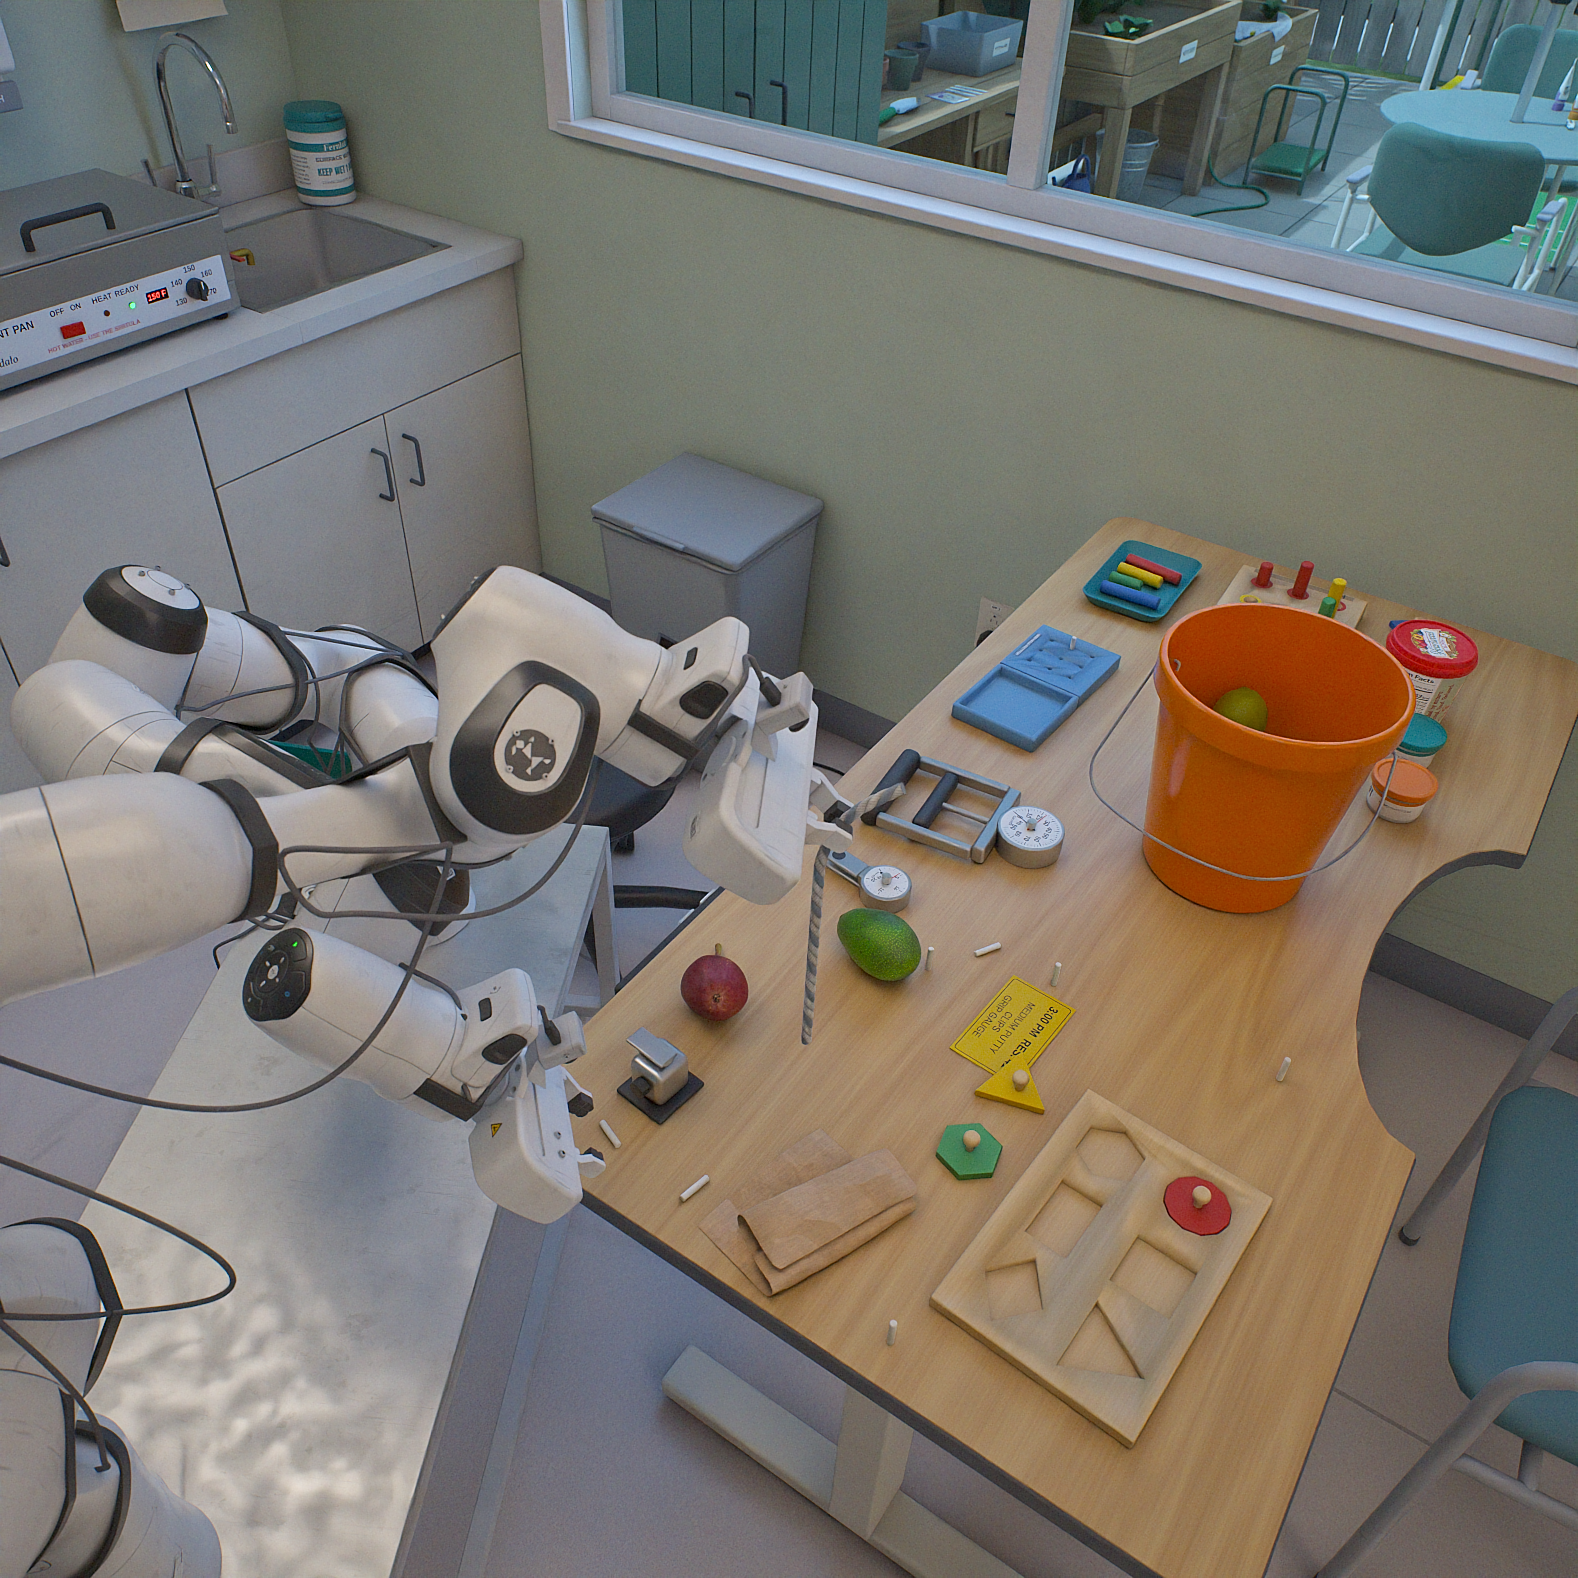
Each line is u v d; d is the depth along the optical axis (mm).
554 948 1672
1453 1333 1449
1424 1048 2331
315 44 2743
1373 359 1901
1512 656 1916
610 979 2020
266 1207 1381
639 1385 1825
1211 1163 1224
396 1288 1318
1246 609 1478
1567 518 1867
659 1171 1212
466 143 2653
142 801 713
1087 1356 1088
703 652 874
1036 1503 1015
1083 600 1989
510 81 2509
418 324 2606
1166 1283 1140
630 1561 1656
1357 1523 1723
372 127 2776
